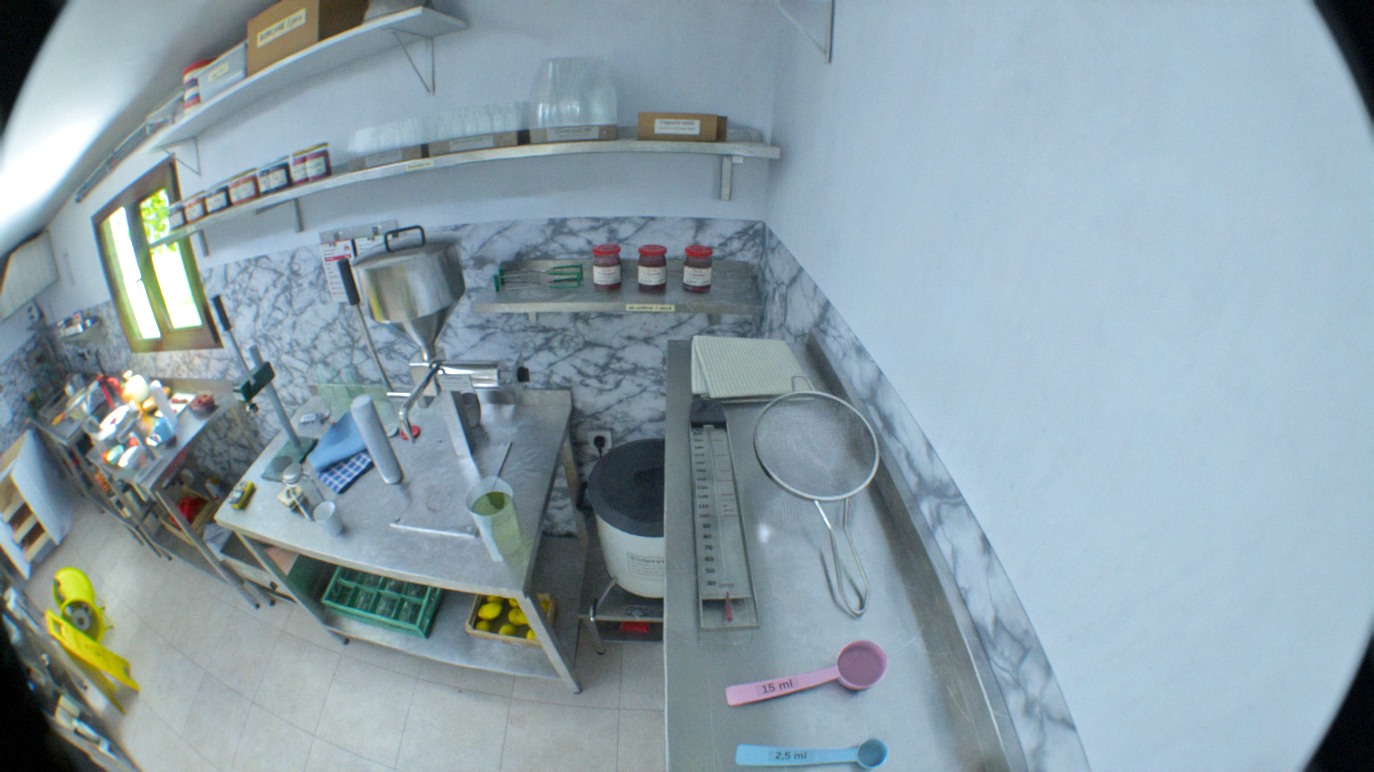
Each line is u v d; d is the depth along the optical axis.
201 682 0.792
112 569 0.879
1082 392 0.196
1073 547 0.188
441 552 0.887
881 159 0.453
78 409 0.564
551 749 1.140
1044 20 0.163
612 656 1.501
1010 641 0.223
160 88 0.487
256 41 0.504
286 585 1.026
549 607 1.400
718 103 0.958
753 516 0.412
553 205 1.084
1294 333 0.053
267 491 0.920
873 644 0.273
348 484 1.008
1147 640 0.113
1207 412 0.105
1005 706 0.203
